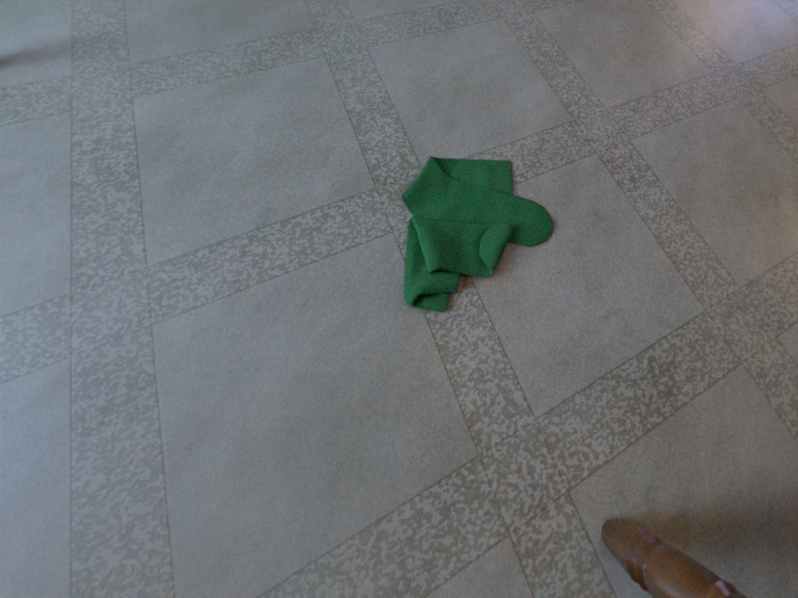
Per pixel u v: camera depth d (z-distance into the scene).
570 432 0.500
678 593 0.338
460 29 0.855
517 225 0.633
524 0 0.940
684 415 0.529
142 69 0.685
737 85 0.894
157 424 0.445
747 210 0.719
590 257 0.626
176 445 0.438
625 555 0.398
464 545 0.431
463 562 0.424
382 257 0.578
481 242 0.604
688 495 0.484
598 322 0.576
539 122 0.754
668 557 0.364
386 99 0.728
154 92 0.665
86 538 0.393
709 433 0.522
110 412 0.445
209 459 0.436
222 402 0.464
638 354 0.561
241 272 0.540
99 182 0.574
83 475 0.415
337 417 0.473
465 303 0.562
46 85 0.642
